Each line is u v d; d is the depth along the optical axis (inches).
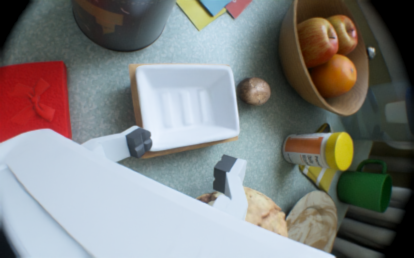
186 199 3.04
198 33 10.27
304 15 12.81
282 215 7.83
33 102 6.52
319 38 9.89
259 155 12.08
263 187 12.24
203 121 9.33
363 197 13.67
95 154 4.08
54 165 3.70
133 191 3.15
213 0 10.34
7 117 6.20
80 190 3.15
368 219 18.89
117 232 2.52
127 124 8.78
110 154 5.36
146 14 6.17
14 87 6.27
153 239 2.44
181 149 8.40
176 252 2.30
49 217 2.76
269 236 2.48
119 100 8.62
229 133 8.85
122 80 8.67
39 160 3.83
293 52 9.92
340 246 17.34
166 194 3.11
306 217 13.89
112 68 8.47
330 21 11.33
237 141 11.37
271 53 12.54
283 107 12.98
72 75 7.77
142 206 2.89
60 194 3.06
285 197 13.12
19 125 6.41
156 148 7.44
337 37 11.12
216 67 8.52
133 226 2.60
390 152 22.70
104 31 6.94
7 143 4.19
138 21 6.44
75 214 2.73
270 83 12.47
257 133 12.01
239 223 2.67
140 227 2.59
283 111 12.98
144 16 6.25
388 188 13.97
